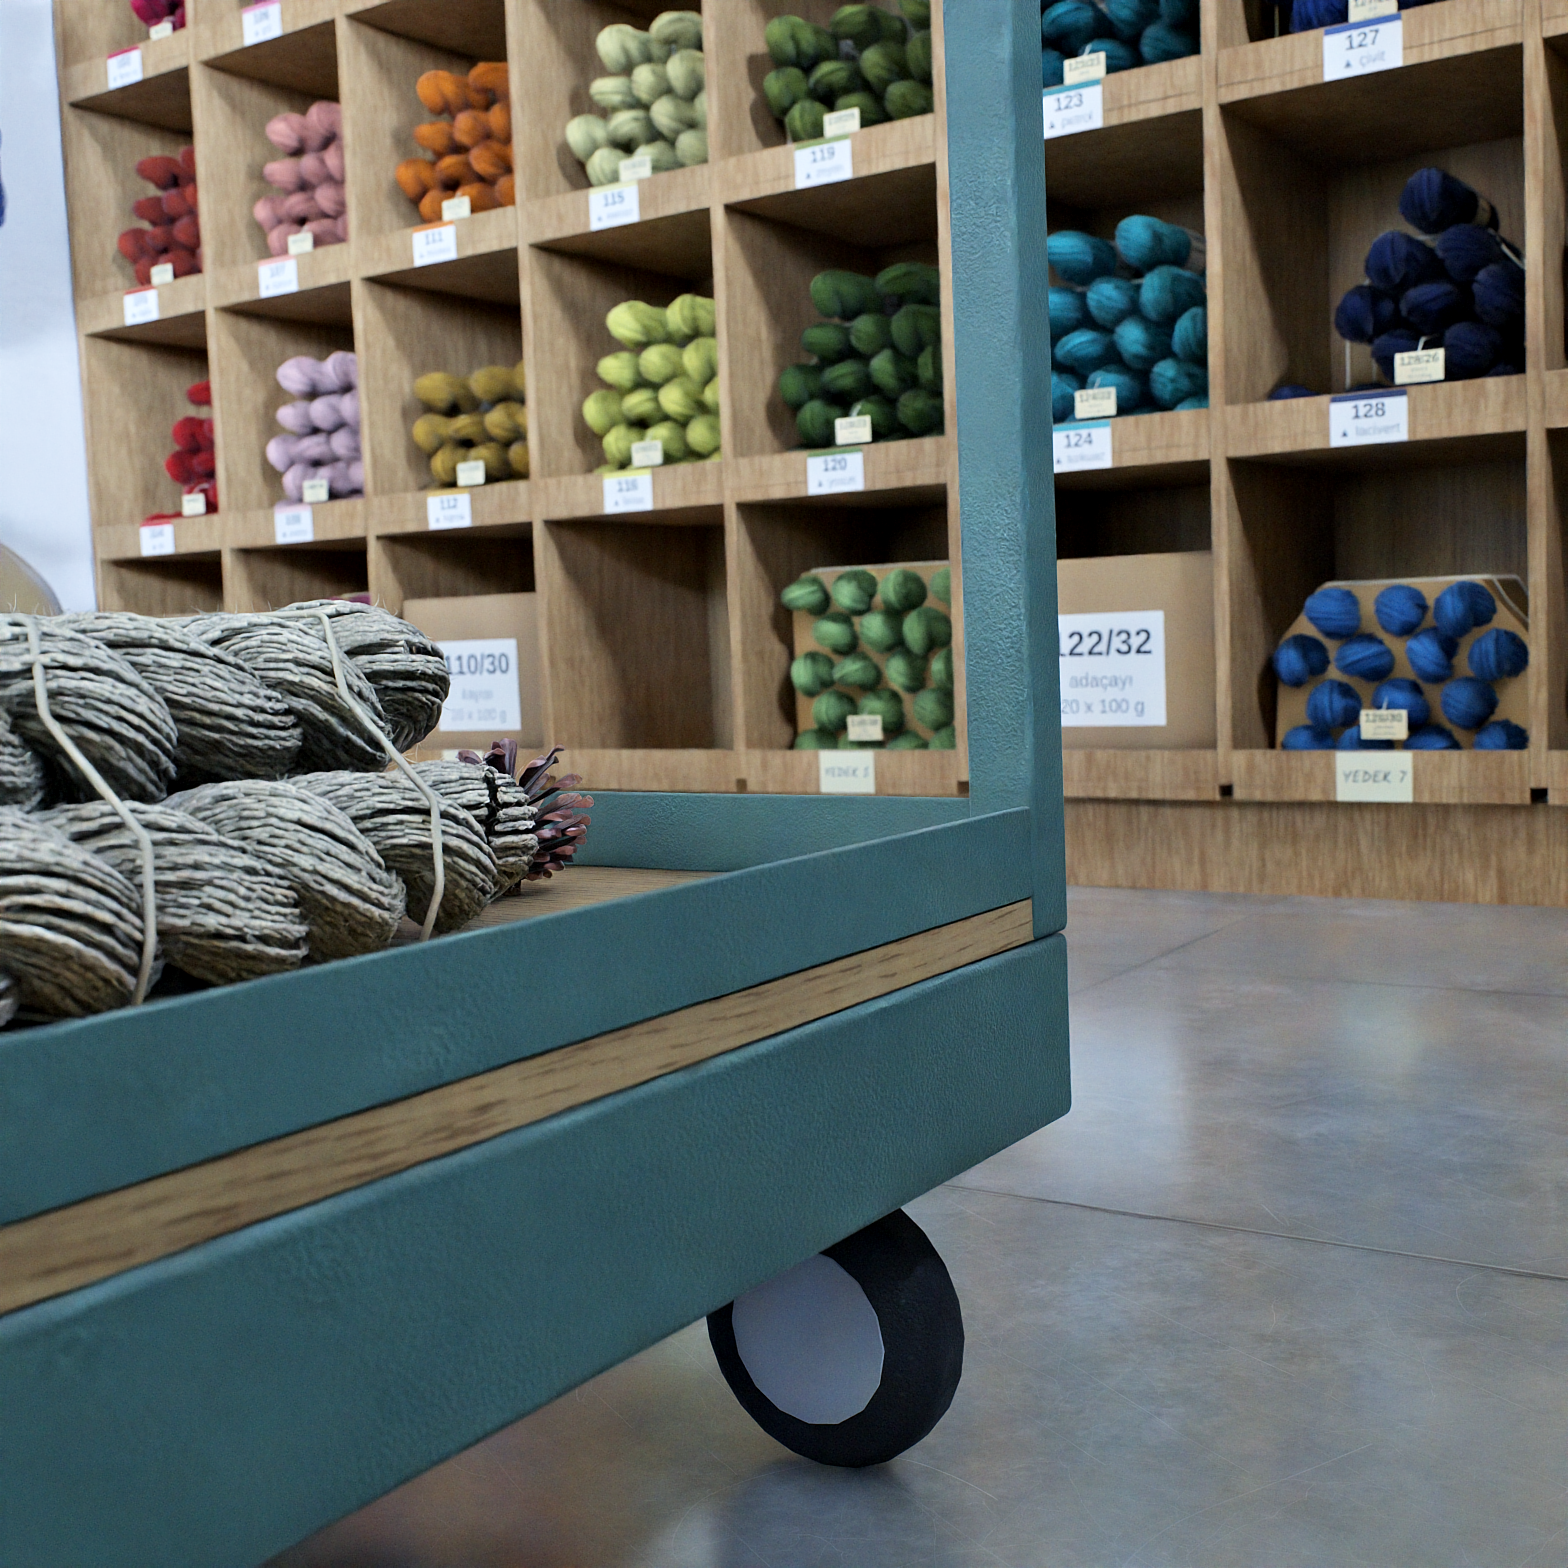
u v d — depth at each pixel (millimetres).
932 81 2106
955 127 596
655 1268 437
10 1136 297
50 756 467
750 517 2220
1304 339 2053
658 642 2566
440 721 2528
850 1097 510
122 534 2830
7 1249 298
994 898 582
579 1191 414
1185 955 1576
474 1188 385
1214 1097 1109
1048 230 2200
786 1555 580
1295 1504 599
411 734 587
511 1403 396
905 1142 535
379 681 565
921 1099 543
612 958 424
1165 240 1945
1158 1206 908
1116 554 2304
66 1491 305
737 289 2192
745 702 2215
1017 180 588
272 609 2768
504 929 394
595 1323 419
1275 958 1545
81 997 431
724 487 2198
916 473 2050
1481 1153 973
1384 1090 1108
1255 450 1835
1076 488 2201
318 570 2842
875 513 2462
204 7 2653
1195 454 1869
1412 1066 1163
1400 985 1414
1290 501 2020
